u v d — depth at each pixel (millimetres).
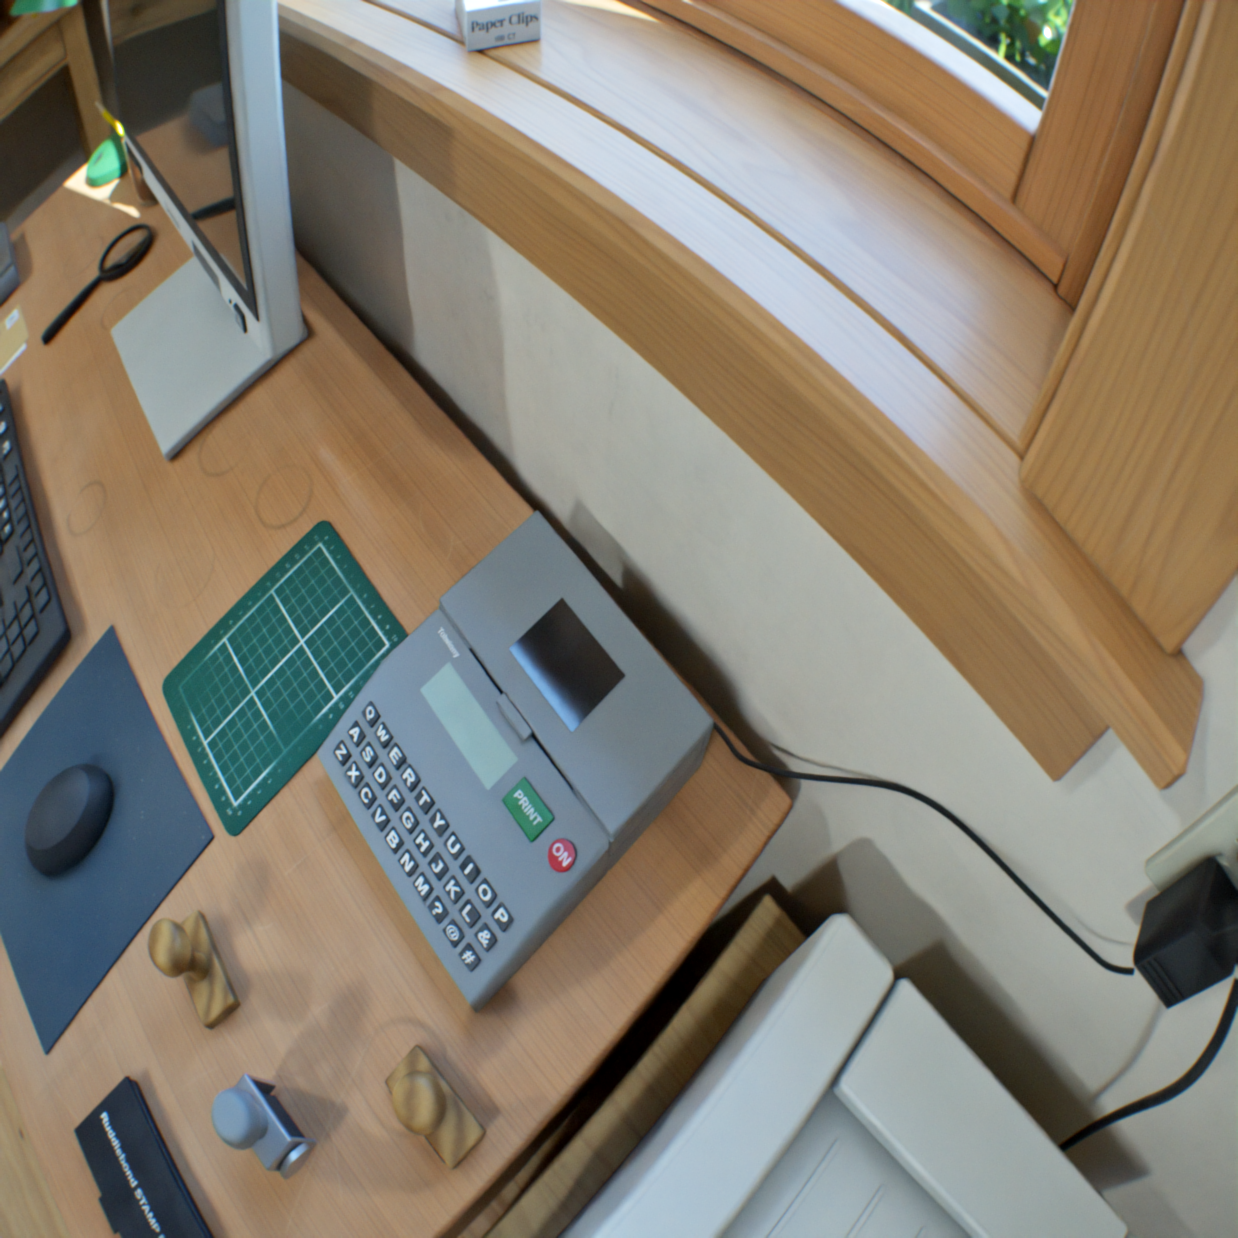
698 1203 332
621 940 455
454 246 523
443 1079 398
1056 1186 322
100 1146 342
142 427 618
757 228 305
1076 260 291
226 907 443
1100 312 190
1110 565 230
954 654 324
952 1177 333
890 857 482
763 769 497
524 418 577
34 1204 819
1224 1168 296
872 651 398
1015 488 252
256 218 416
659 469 473
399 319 668
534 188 389
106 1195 328
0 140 1399
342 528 574
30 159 1544
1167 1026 313
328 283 773
